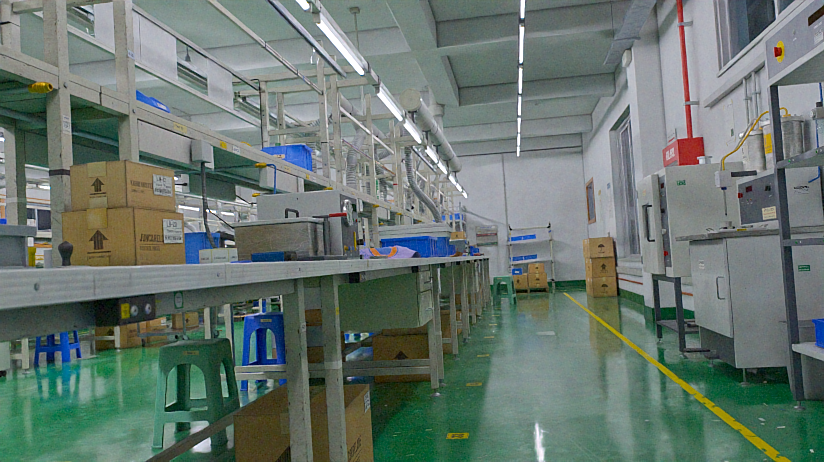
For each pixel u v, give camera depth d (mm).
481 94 10412
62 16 1656
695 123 5963
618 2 7207
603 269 11092
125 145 1923
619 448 2636
